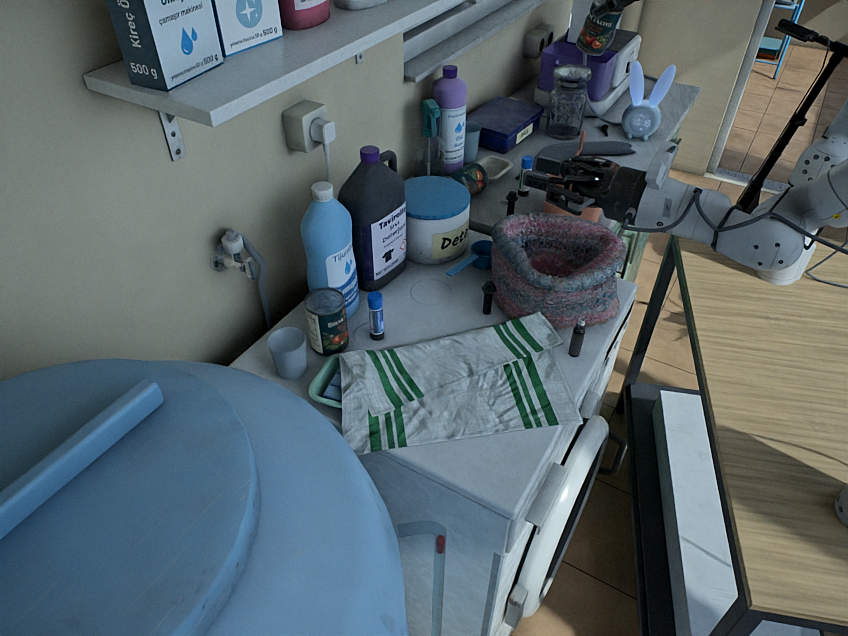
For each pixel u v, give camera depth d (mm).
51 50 705
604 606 1604
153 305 965
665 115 1810
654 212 828
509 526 886
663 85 1596
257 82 727
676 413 1761
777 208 786
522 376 1046
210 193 988
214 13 752
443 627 1222
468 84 1649
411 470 934
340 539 573
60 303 824
